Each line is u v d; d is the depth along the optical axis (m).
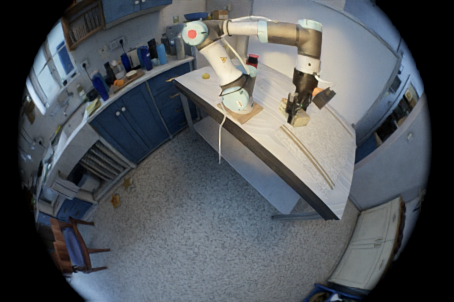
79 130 0.437
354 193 0.915
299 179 0.409
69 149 0.387
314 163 0.439
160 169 1.239
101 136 0.672
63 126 0.462
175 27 0.750
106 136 0.703
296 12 0.408
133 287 0.376
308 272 0.581
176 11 0.740
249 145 0.508
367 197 0.714
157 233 0.866
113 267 0.455
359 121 0.531
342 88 0.554
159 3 0.421
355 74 0.397
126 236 0.768
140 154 1.157
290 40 0.177
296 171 0.424
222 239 0.896
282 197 0.905
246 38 0.882
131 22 0.516
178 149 1.386
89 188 0.770
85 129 0.484
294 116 0.303
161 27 0.803
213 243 0.871
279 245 0.840
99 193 0.881
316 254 0.700
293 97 0.254
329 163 0.438
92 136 0.564
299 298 0.354
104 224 0.759
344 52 0.370
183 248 0.818
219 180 1.212
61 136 0.401
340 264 0.466
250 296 0.506
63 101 0.372
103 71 0.662
